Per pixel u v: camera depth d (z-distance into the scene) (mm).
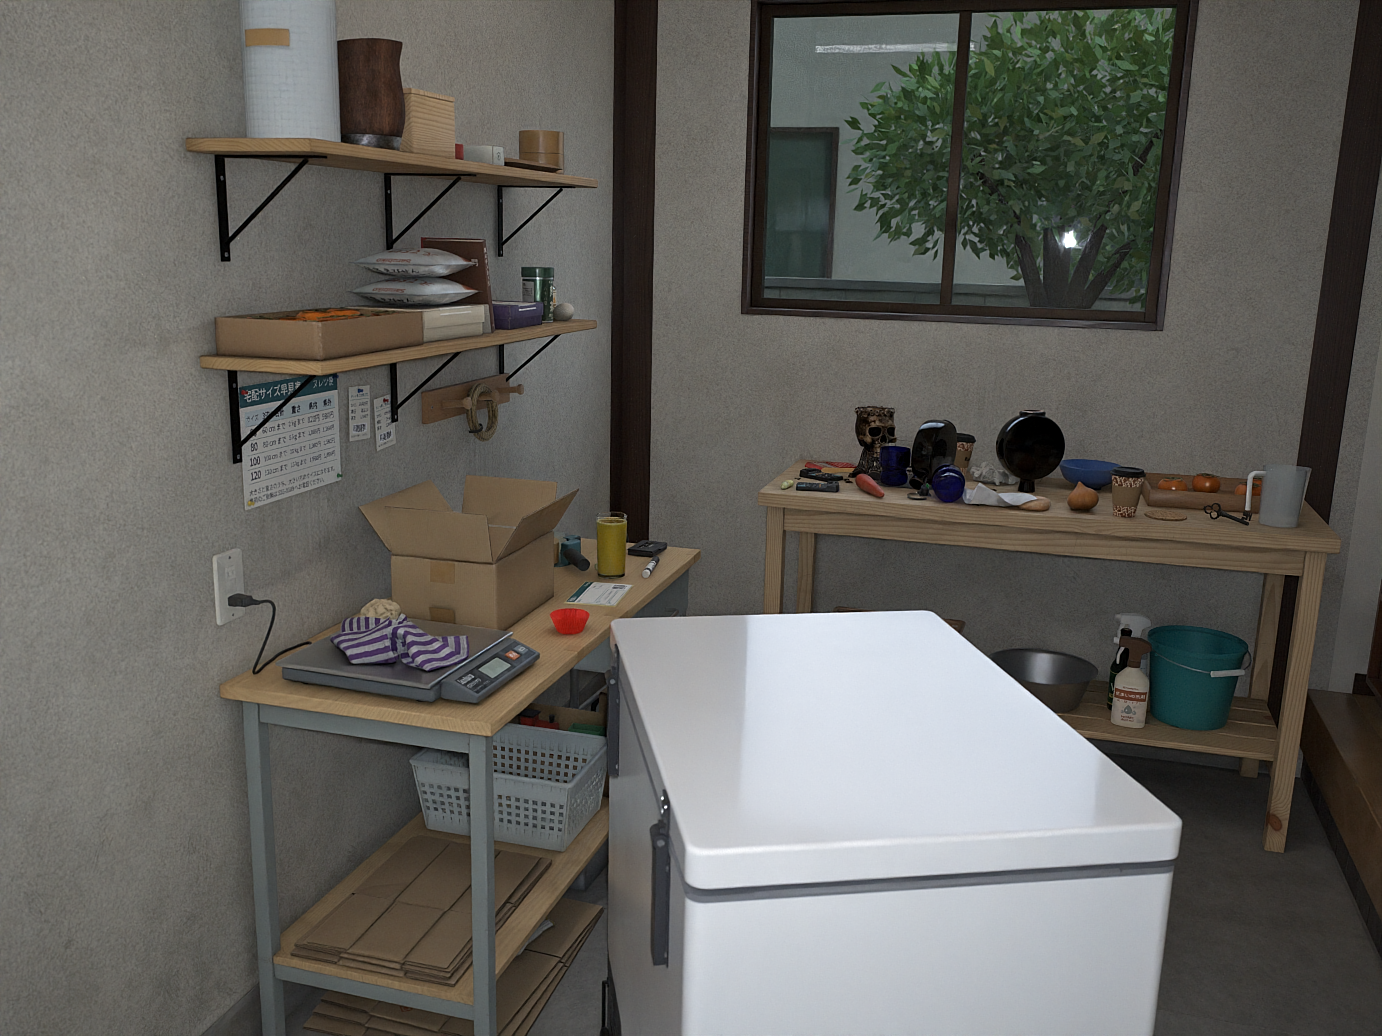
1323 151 3221
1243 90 3244
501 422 3078
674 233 3757
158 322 1875
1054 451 3322
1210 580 3525
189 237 1925
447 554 2343
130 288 1813
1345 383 3316
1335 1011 2470
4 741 1661
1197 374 3421
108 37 1730
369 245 2424
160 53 1830
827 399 3730
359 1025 2341
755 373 3777
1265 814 3328
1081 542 3105
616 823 2002
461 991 2131
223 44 1962
